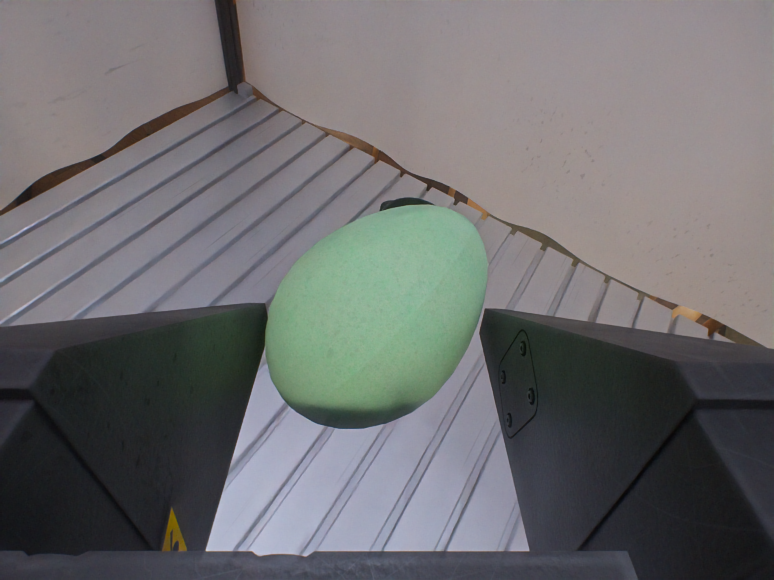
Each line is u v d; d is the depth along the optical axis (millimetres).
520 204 659
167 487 74
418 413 486
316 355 114
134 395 63
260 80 782
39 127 572
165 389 73
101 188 618
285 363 120
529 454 96
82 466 53
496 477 457
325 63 677
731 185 494
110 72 618
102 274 532
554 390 84
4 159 552
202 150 687
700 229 543
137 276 549
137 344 64
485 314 138
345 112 734
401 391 118
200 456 88
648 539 55
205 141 701
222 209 625
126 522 63
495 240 662
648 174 538
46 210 577
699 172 504
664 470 52
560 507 80
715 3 415
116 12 586
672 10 434
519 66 543
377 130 728
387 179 709
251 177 667
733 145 470
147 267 556
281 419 462
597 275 649
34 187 1734
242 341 114
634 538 58
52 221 568
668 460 52
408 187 705
